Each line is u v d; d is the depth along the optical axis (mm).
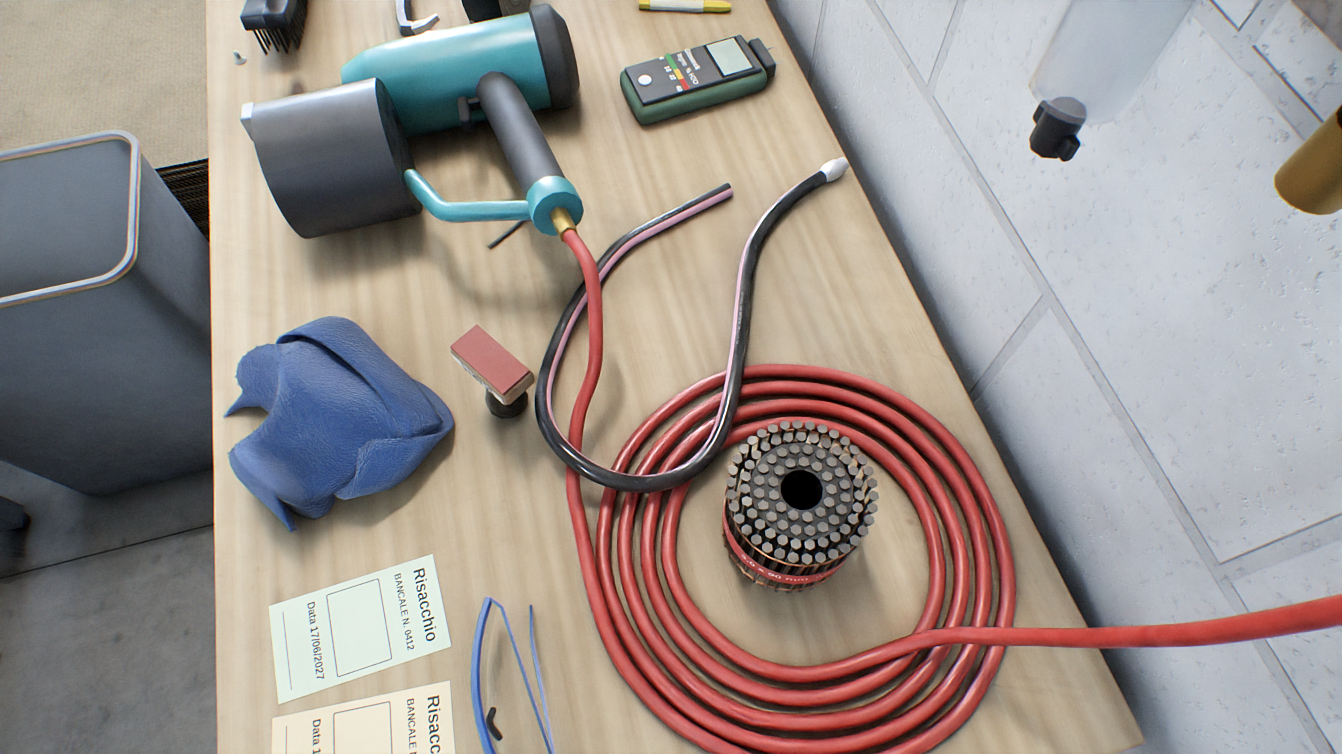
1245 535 417
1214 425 420
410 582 568
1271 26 336
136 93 1371
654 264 696
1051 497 589
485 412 631
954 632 506
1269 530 401
